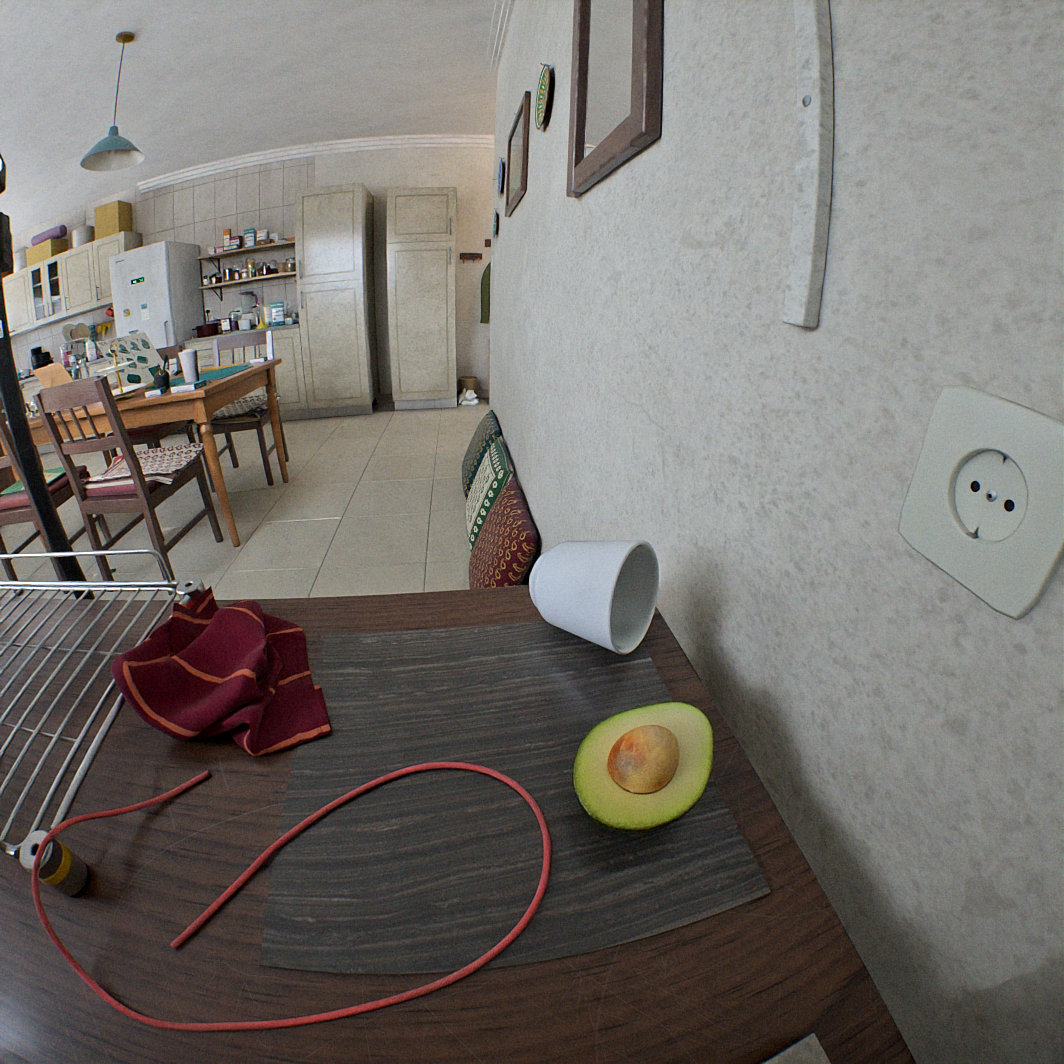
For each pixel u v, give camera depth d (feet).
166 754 0.665
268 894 0.477
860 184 0.553
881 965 0.446
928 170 0.412
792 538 0.900
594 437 2.322
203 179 9.270
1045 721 0.320
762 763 0.973
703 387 1.229
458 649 1.066
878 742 0.623
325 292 10.580
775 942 0.445
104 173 6.732
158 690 0.695
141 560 5.205
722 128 0.888
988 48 0.210
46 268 7.871
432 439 10.515
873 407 0.648
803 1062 0.235
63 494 4.261
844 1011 0.310
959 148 0.344
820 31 0.447
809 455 0.830
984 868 0.340
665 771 0.620
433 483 8.114
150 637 0.779
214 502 7.085
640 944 0.475
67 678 0.747
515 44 4.107
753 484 1.035
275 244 10.408
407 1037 0.327
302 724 0.792
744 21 0.646
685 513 1.400
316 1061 0.263
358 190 9.464
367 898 0.513
